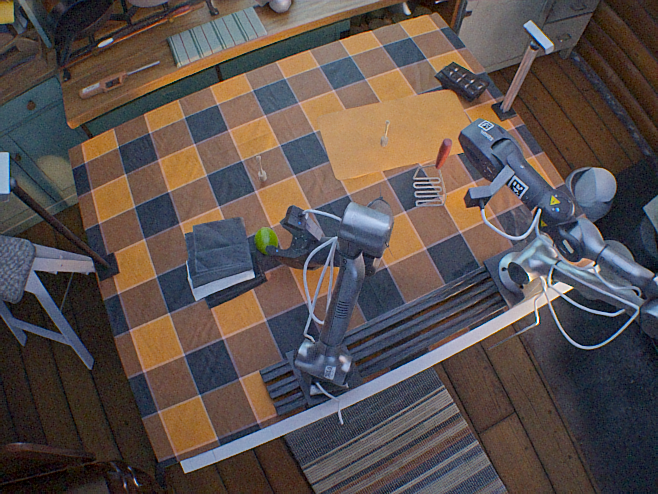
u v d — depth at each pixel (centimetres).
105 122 147.4
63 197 212.4
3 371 192.0
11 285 138.9
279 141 133.6
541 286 114.2
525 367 192.8
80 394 189.6
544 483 174.4
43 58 142.5
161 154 132.9
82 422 185.1
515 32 206.1
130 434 184.1
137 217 126.0
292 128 135.1
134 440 183.2
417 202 126.6
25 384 190.3
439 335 111.1
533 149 132.5
